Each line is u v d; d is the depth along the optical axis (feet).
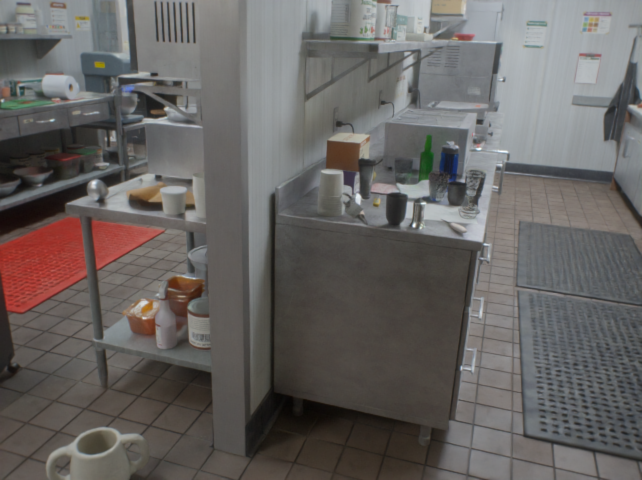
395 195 6.729
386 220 6.829
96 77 18.569
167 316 7.901
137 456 7.138
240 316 6.525
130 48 6.710
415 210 6.545
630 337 10.464
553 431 7.877
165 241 14.256
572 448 7.566
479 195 7.433
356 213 6.819
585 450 7.539
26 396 8.193
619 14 19.956
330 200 6.839
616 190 20.785
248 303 6.606
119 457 6.445
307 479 6.875
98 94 17.149
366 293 6.883
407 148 9.118
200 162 8.458
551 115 21.633
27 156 16.365
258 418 7.400
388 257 6.648
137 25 6.588
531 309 11.320
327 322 7.176
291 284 7.159
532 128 21.980
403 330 6.890
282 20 6.481
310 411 8.110
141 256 13.313
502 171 12.200
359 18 7.226
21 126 13.950
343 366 7.311
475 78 14.933
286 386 7.686
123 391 8.387
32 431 7.502
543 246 14.783
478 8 18.714
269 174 6.735
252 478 6.859
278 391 7.754
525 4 20.727
